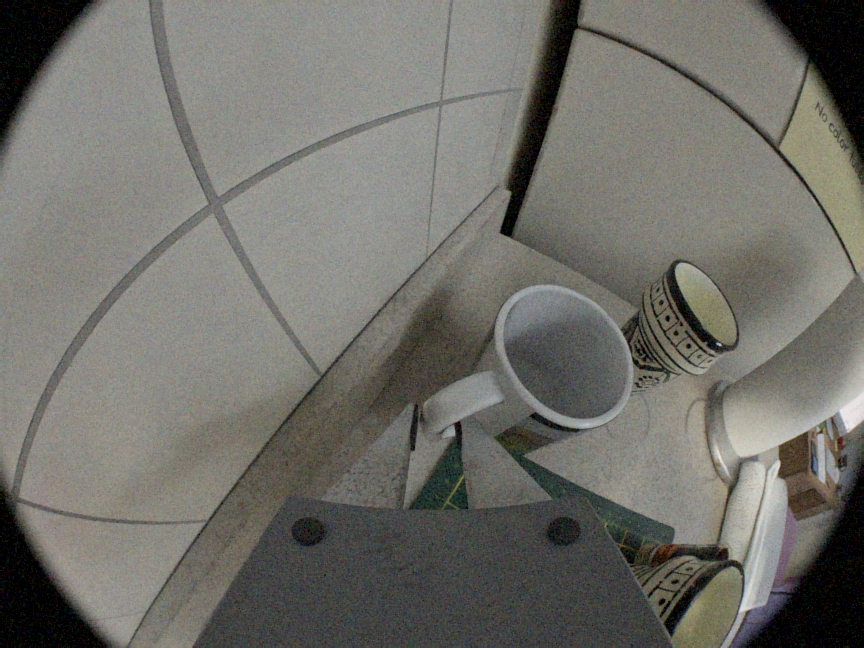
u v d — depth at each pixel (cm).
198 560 6.9
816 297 8.4
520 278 27.4
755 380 14.1
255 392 9.2
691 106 11.3
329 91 5.6
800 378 7.8
